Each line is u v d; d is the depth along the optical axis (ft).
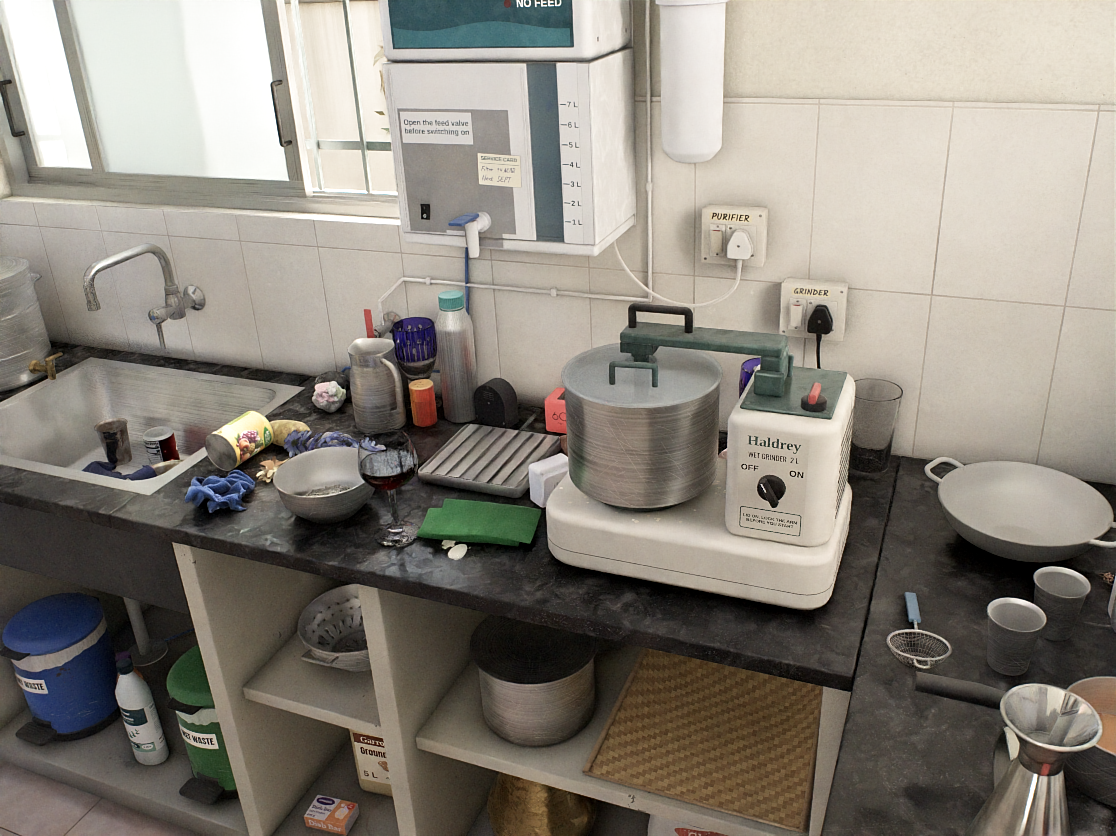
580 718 5.673
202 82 6.810
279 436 6.205
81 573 6.161
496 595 4.772
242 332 7.369
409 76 5.228
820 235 5.433
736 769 5.408
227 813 6.900
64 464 7.569
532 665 5.534
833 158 5.235
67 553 6.129
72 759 7.429
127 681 7.054
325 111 13.714
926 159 5.060
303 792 7.026
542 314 6.319
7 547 6.365
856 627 4.420
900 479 5.550
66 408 7.550
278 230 6.842
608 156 5.227
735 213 5.454
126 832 7.029
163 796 7.064
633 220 5.744
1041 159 4.854
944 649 4.255
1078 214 4.893
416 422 6.447
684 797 5.253
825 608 4.553
